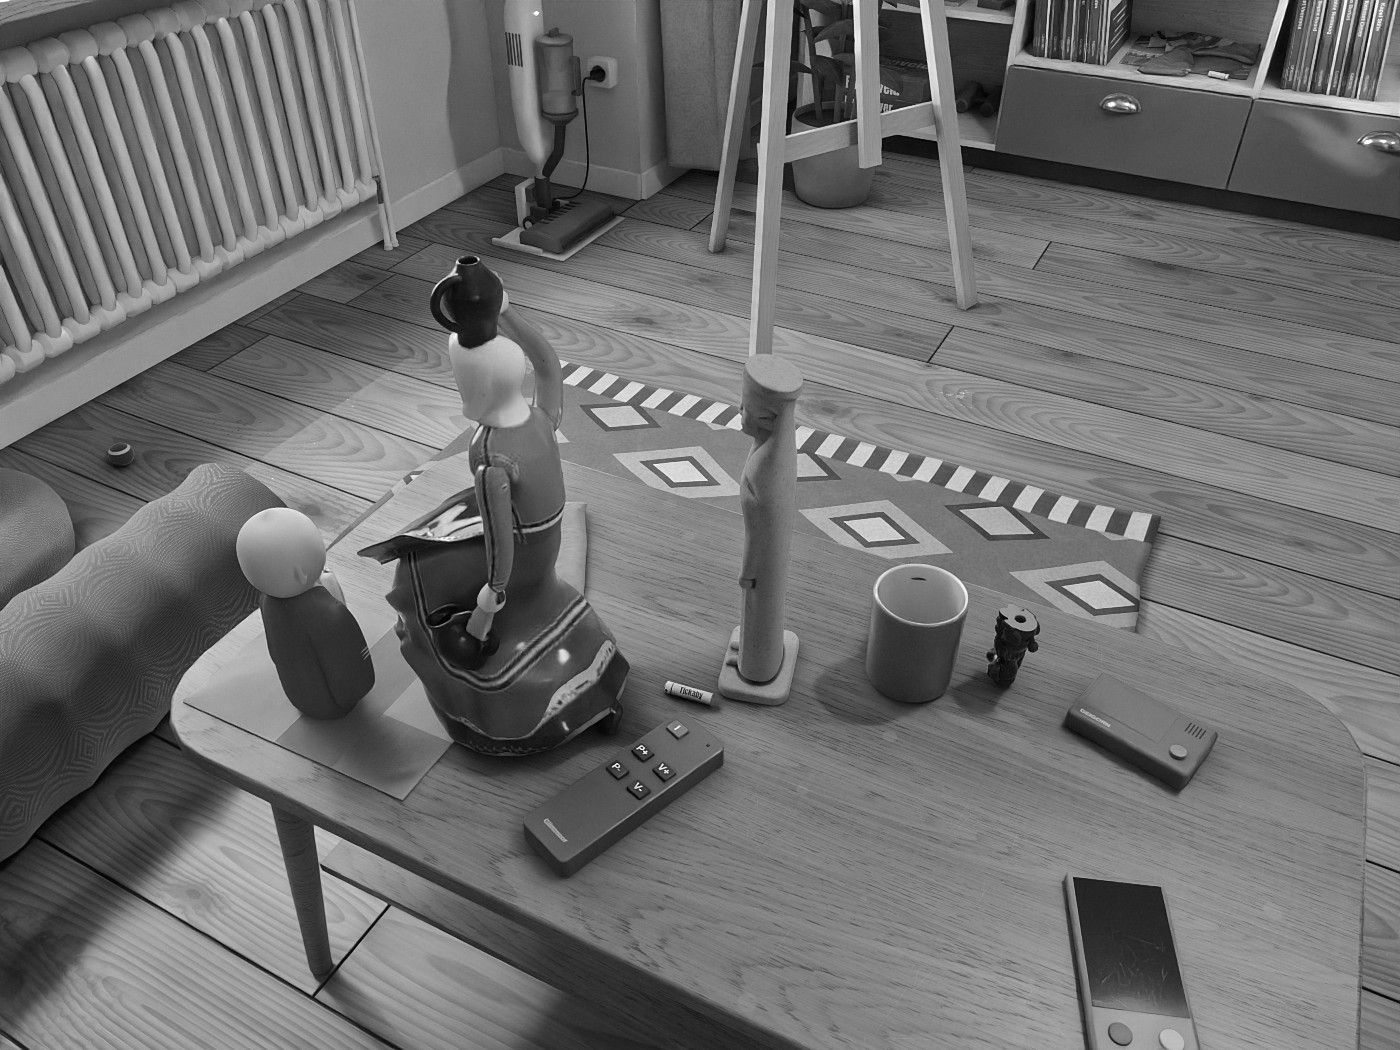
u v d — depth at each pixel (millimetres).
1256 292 2498
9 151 1816
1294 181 2700
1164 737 890
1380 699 1517
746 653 932
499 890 801
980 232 2759
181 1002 1173
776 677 953
